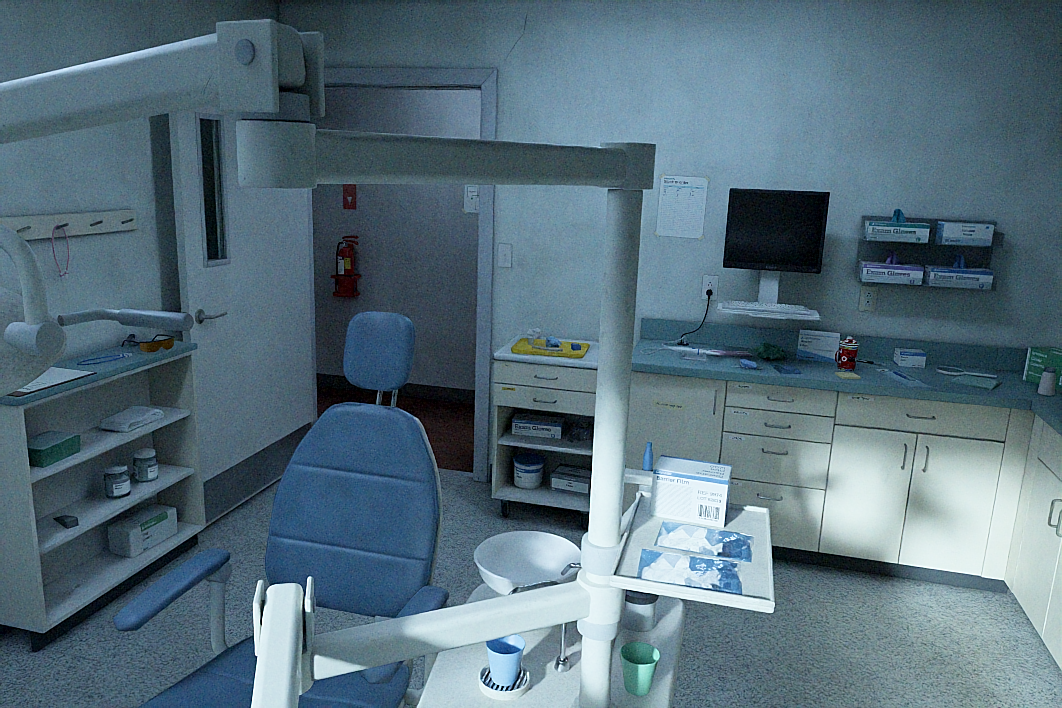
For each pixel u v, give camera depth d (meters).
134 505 3.386
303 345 4.358
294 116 0.739
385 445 2.099
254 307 3.883
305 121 0.753
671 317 3.890
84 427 3.083
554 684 1.474
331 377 5.967
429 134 5.384
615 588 1.279
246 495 3.961
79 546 3.113
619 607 1.294
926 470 3.239
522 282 4.051
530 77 3.828
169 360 3.186
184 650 2.772
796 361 3.564
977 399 3.113
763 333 3.772
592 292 3.967
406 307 5.692
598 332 4.001
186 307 3.421
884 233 3.438
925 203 3.496
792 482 3.392
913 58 3.393
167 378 3.370
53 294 2.904
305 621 1.117
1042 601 2.855
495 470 3.804
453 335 5.642
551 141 3.865
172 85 0.768
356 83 4.047
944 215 3.486
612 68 3.722
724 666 2.787
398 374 2.117
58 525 2.870
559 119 3.834
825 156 3.562
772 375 3.304
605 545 1.273
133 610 1.745
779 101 3.564
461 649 1.570
